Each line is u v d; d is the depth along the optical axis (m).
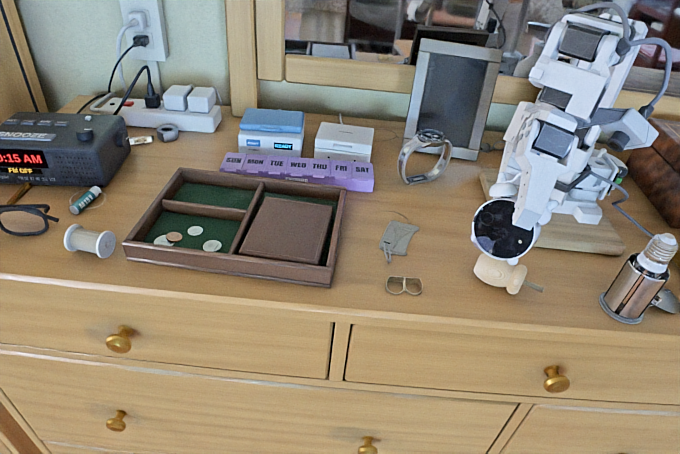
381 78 0.761
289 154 0.707
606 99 0.493
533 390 0.572
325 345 0.534
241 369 0.577
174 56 0.836
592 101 0.350
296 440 0.695
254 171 0.631
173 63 0.845
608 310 0.495
